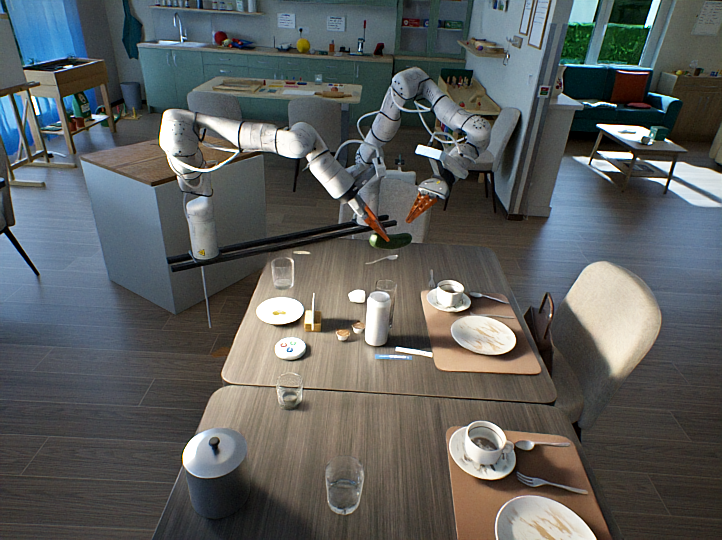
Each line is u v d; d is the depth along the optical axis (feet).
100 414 7.022
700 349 9.073
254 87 16.312
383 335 4.654
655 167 19.051
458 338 4.805
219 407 3.951
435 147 20.088
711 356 8.910
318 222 13.107
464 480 3.459
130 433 6.755
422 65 21.517
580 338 5.958
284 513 3.191
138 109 22.965
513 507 3.243
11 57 13.698
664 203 15.647
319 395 4.120
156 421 6.956
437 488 3.407
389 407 4.042
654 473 6.628
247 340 4.707
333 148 14.468
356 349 4.671
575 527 3.157
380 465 3.546
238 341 4.688
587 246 12.638
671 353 8.923
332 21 22.079
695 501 6.296
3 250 10.948
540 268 11.480
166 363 8.008
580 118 21.002
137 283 9.505
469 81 19.577
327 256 6.262
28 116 16.335
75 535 5.516
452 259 6.362
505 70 15.073
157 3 21.607
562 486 3.437
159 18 22.299
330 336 4.825
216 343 8.509
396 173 14.324
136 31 22.316
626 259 12.103
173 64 21.392
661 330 9.536
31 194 13.734
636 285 5.332
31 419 6.893
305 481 3.402
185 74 21.577
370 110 22.060
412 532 3.124
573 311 6.147
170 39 22.710
